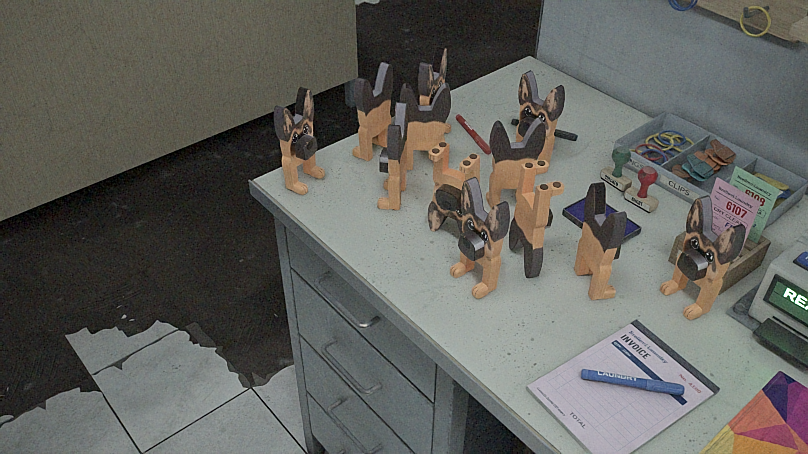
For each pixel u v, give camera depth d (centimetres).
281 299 237.1
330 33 292.8
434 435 128.3
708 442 95.3
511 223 119.6
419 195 133.0
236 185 280.6
